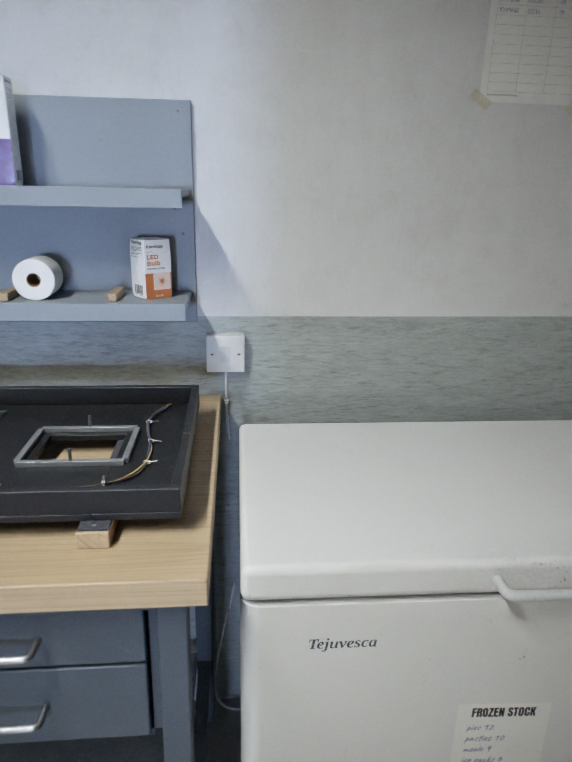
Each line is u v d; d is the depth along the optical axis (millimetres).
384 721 967
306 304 1399
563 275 1425
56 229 1294
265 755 970
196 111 1258
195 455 1113
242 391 1451
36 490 826
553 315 1453
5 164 1148
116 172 1268
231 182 1305
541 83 1292
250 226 1336
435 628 919
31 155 1246
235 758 1552
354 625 906
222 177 1301
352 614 900
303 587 874
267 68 1243
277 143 1288
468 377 1485
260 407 1467
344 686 940
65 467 974
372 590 885
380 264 1384
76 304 1172
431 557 893
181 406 1243
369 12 1227
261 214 1330
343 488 1088
